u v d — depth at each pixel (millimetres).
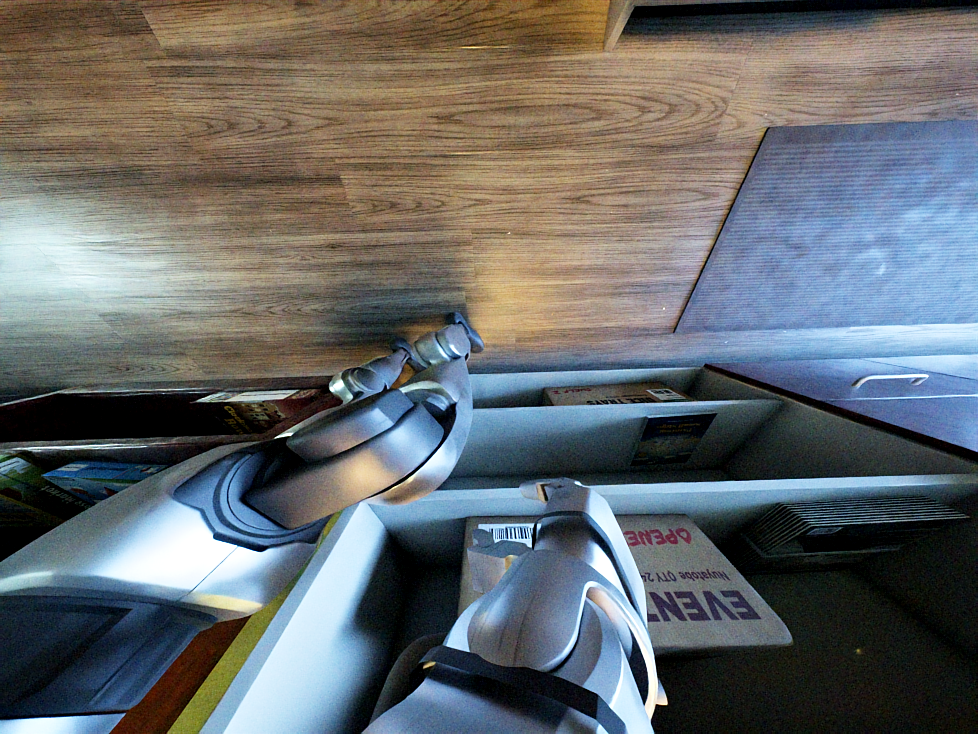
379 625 334
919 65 457
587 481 685
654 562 290
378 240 617
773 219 600
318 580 228
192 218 581
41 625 87
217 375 865
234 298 699
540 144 514
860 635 371
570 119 492
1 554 543
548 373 756
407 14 412
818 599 415
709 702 316
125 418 863
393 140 506
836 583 436
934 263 671
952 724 295
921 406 460
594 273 675
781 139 512
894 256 658
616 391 726
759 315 757
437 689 56
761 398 593
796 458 531
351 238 613
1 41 421
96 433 872
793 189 565
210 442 499
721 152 527
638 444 616
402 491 153
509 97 472
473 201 571
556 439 613
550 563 93
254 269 653
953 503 351
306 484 131
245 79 452
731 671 341
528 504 329
